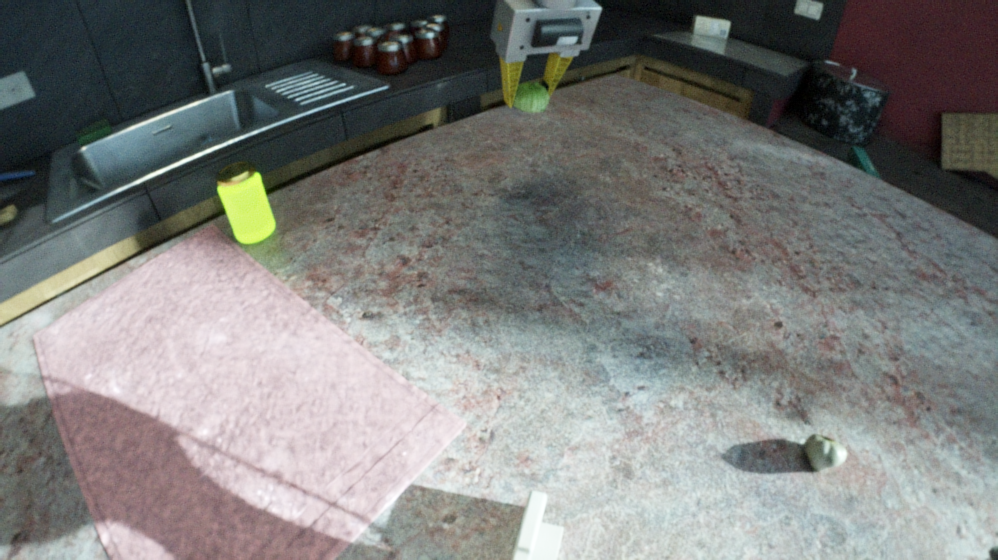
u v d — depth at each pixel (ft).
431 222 2.453
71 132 3.018
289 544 1.169
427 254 2.245
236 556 1.117
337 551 1.169
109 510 1.154
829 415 1.527
